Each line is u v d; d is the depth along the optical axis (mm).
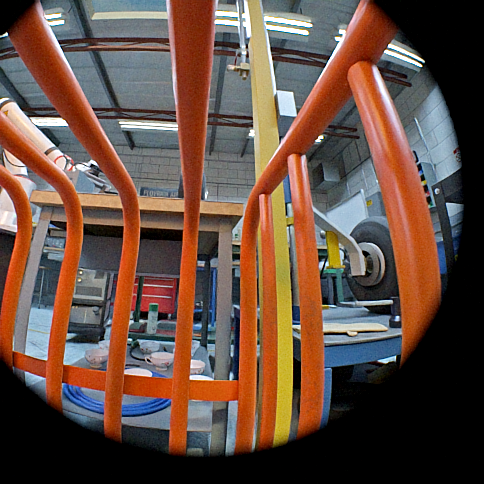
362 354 438
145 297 3190
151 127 3436
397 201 109
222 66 2722
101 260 801
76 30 2381
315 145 4343
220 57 2604
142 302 3163
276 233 549
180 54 155
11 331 399
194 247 470
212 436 463
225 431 469
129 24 2328
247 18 927
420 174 2173
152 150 4654
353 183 3652
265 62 774
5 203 739
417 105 2347
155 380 405
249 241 471
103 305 1864
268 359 289
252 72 789
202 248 1277
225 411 489
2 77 2854
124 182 378
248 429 351
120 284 439
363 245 958
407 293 95
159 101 3466
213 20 137
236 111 3622
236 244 1616
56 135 4372
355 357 436
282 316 480
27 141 296
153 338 1398
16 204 444
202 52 153
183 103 200
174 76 181
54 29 1957
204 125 236
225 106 3503
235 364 1205
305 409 169
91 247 816
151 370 866
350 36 138
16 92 3222
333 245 964
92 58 2637
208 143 4452
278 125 704
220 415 485
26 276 581
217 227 664
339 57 155
